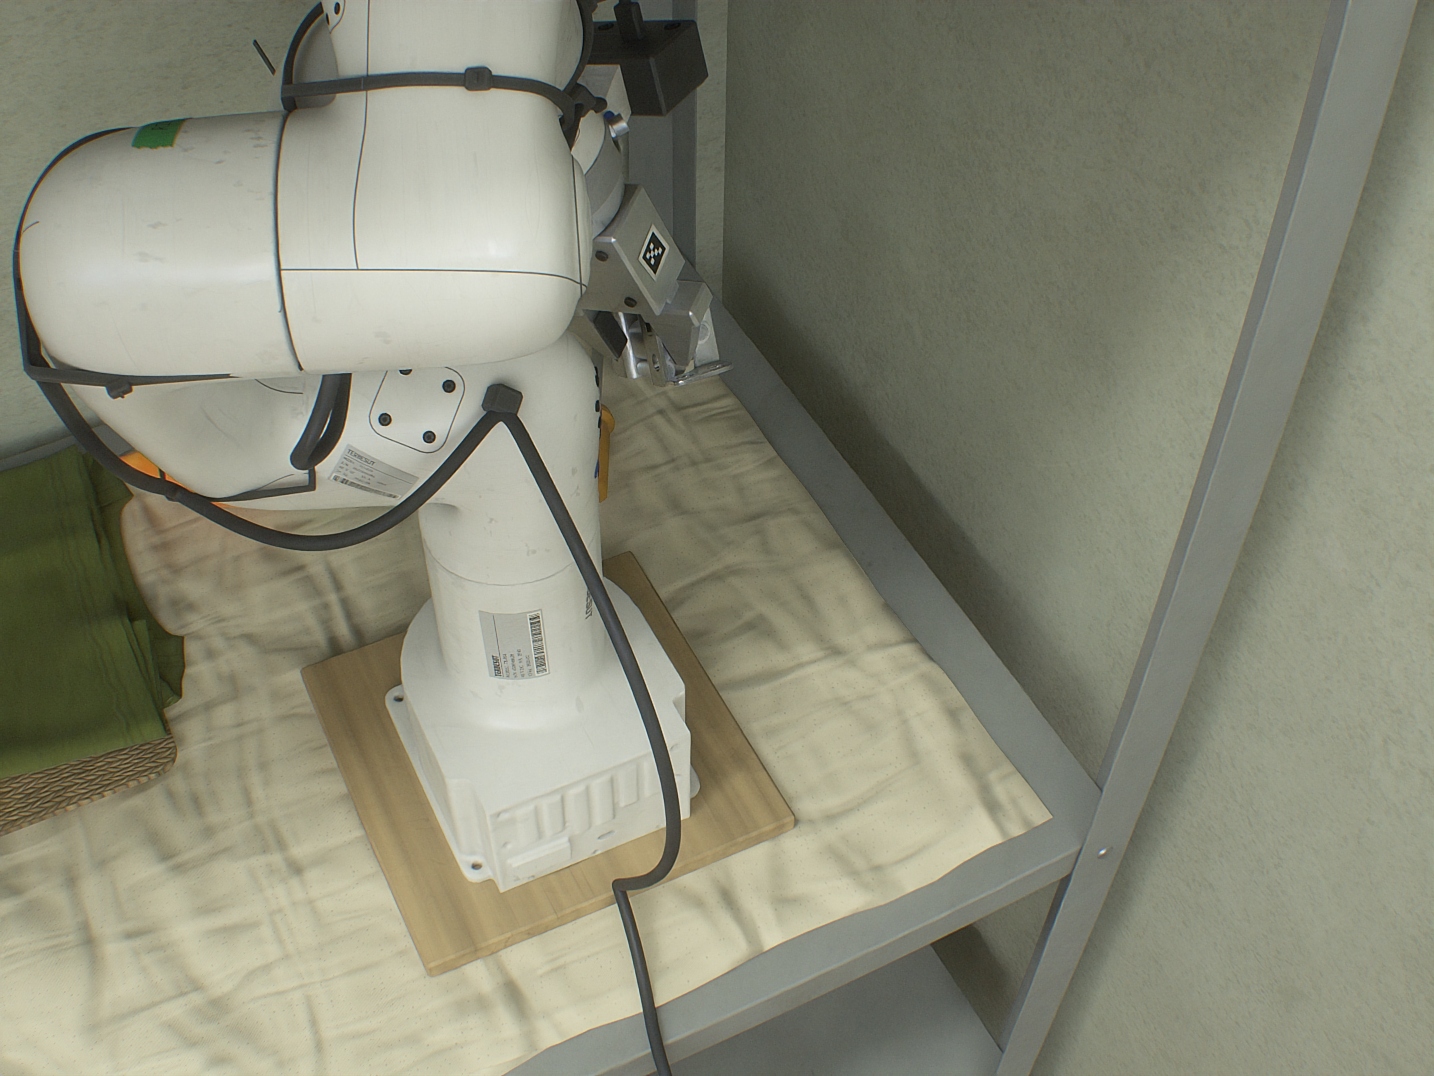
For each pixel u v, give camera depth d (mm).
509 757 763
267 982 774
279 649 916
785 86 1046
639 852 815
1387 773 712
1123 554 867
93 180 445
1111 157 757
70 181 448
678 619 935
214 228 442
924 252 956
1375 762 718
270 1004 766
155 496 995
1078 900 882
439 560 711
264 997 768
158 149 449
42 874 810
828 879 821
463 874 802
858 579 956
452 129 446
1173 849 915
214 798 847
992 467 969
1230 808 846
